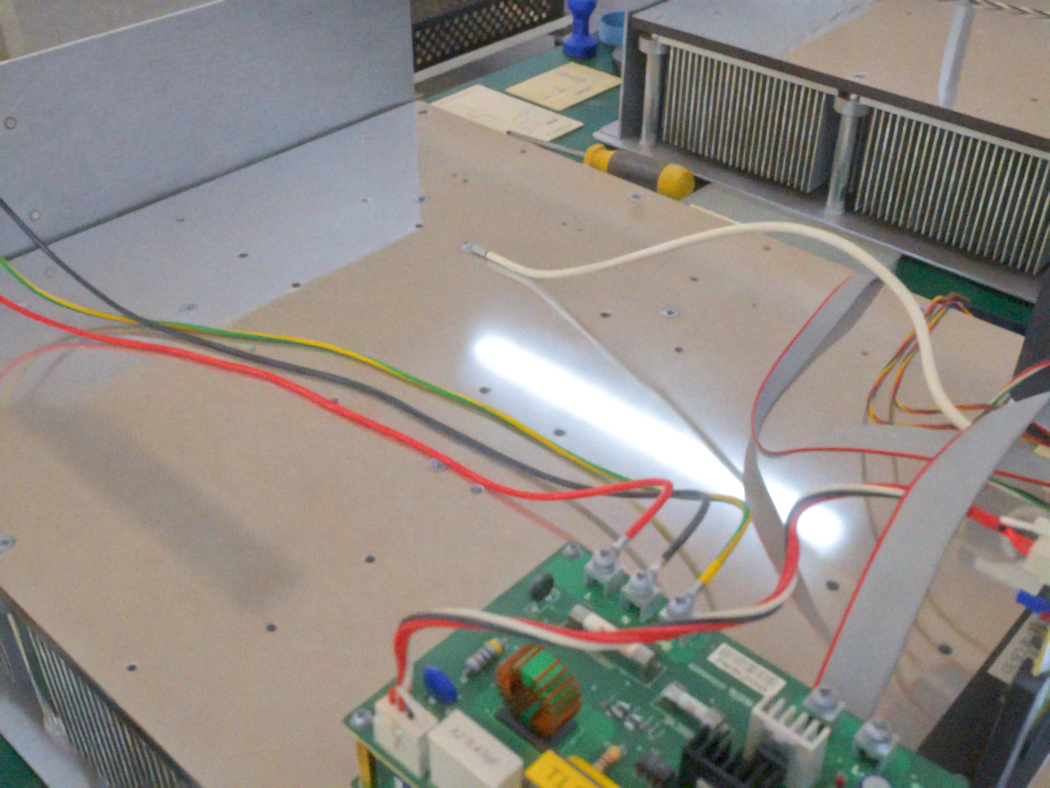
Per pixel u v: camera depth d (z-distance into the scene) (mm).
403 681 334
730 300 638
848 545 485
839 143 931
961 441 408
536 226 704
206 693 422
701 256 676
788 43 956
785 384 572
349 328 614
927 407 562
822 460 530
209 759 400
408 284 650
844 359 594
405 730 340
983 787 379
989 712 414
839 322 621
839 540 488
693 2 1036
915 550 377
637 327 616
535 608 400
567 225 705
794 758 335
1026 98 867
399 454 531
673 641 389
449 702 358
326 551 481
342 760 400
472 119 1126
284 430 545
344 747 404
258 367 585
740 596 462
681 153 1055
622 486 473
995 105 856
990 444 401
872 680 371
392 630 447
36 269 660
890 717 415
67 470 521
